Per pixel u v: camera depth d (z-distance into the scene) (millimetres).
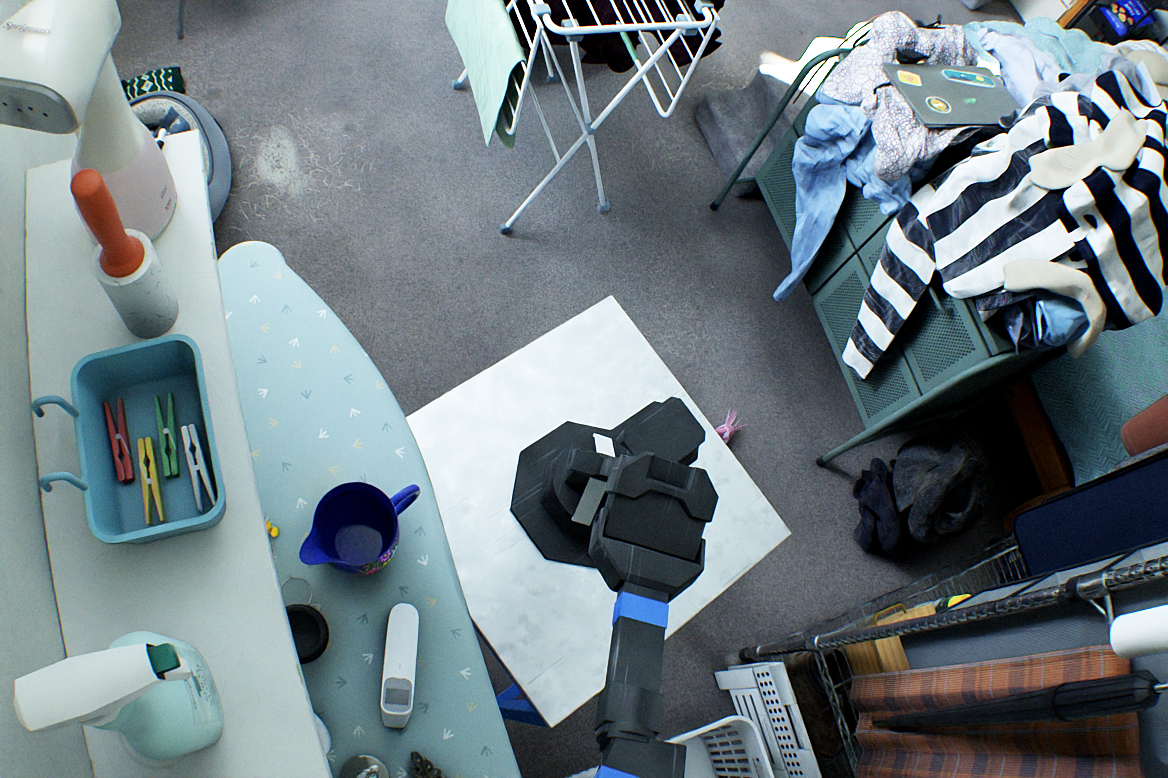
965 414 2322
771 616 1956
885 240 1729
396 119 2244
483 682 946
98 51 474
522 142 2308
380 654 930
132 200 622
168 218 685
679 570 692
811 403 2205
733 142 2352
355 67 2283
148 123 1990
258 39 2250
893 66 1605
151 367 617
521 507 1112
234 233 2005
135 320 617
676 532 716
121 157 595
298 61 2249
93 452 568
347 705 899
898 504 1946
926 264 1610
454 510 1099
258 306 1053
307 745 569
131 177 609
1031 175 1358
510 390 1181
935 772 1140
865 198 1814
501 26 1637
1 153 612
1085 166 1297
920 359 1763
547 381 1199
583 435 1171
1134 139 1278
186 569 595
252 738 561
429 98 2296
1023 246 1379
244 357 1023
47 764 446
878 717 1335
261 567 610
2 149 615
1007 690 1003
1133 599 840
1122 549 1087
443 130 2264
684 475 738
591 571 1110
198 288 680
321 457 1001
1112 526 1101
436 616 962
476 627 1057
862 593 2032
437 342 2023
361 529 977
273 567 614
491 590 1070
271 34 2267
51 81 424
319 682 902
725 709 1845
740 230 2368
